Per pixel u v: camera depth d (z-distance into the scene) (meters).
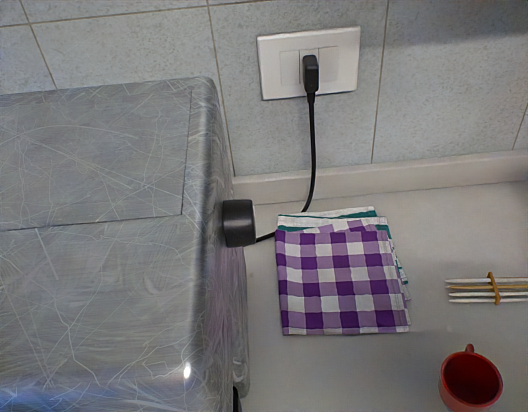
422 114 0.676
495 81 0.646
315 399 0.547
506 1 0.572
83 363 0.266
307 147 0.706
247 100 0.648
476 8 0.577
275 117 0.668
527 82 0.649
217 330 0.316
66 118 0.427
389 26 0.587
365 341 0.590
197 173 0.366
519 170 0.734
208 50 0.597
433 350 0.575
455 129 0.697
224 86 0.632
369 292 0.625
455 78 0.640
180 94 0.439
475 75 0.638
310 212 0.720
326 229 0.702
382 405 0.537
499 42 0.608
